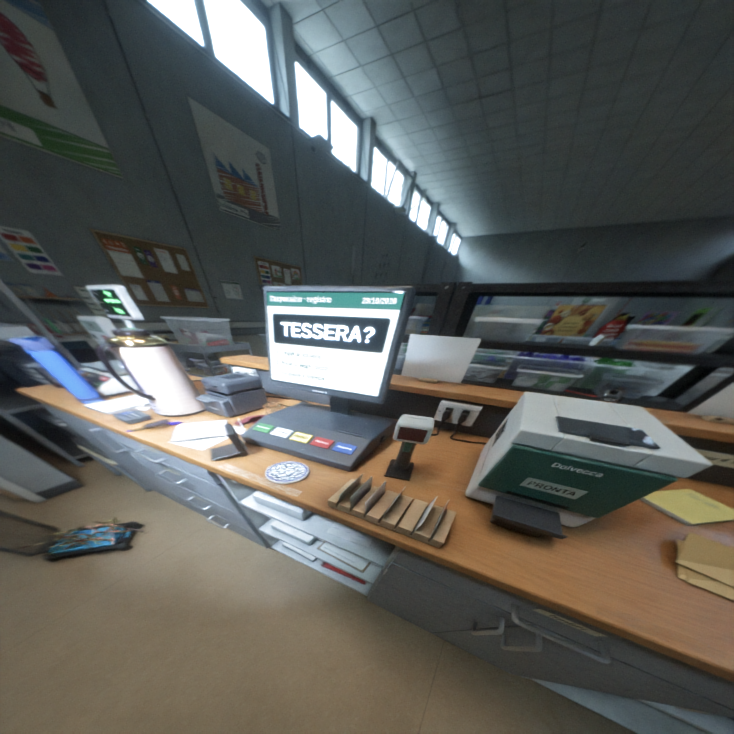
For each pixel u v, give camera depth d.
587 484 0.323
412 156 6.194
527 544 0.377
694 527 0.421
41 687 0.789
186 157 3.199
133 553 1.225
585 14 3.202
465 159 6.234
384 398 0.514
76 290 2.994
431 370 0.702
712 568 0.336
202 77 2.983
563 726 0.751
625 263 10.622
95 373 0.937
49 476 1.499
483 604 0.455
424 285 1.399
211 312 4.362
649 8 3.123
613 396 0.519
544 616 0.378
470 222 10.354
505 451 0.352
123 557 1.204
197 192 3.448
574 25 3.326
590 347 1.362
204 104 3.102
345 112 4.731
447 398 0.674
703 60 3.710
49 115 2.340
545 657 0.519
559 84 4.165
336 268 6.246
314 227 5.183
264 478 0.503
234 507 0.817
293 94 3.787
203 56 2.912
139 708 0.755
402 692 0.806
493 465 0.379
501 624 0.450
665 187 7.167
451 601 0.525
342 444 0.551
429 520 0.384
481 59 3.808
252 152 3.721
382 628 0.969
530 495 0.380
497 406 0.628
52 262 2.758
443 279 12.462
